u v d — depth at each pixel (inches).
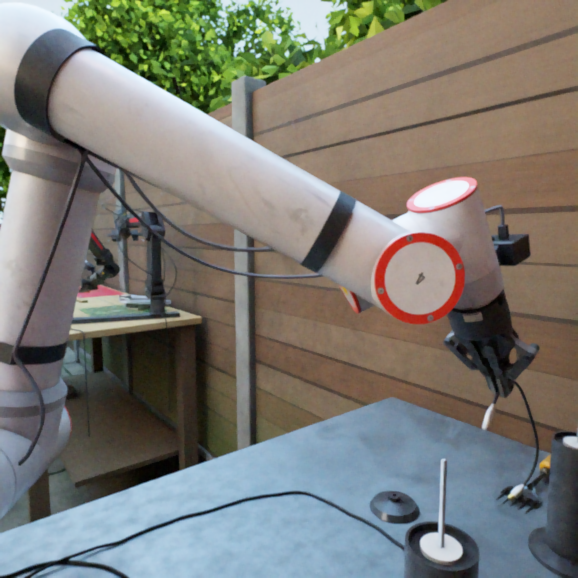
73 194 17.34
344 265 15.10
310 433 36.75
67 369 159.35
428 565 13.76
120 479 87.34
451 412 42.67
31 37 13.46
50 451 21.51
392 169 46.29
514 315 37.28
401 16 62.10
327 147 53.77
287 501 27.34
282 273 62.72
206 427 85.47
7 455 18.38
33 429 20.05
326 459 32.47
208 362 82.92
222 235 75.53
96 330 69.71
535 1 34.37
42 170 18.30
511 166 36.65
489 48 37.44
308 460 32.33
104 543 23.63
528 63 35.08
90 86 13.59
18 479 18.65
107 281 131.94
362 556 22.64
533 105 34.99
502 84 36.78
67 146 18.33
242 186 14.29
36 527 24.93
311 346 58.72
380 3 71.96
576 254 33.30
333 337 55.21
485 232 19.69
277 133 61.45
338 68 51.44
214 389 81.73
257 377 69.77
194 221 83.58
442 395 43.34
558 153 33.81
